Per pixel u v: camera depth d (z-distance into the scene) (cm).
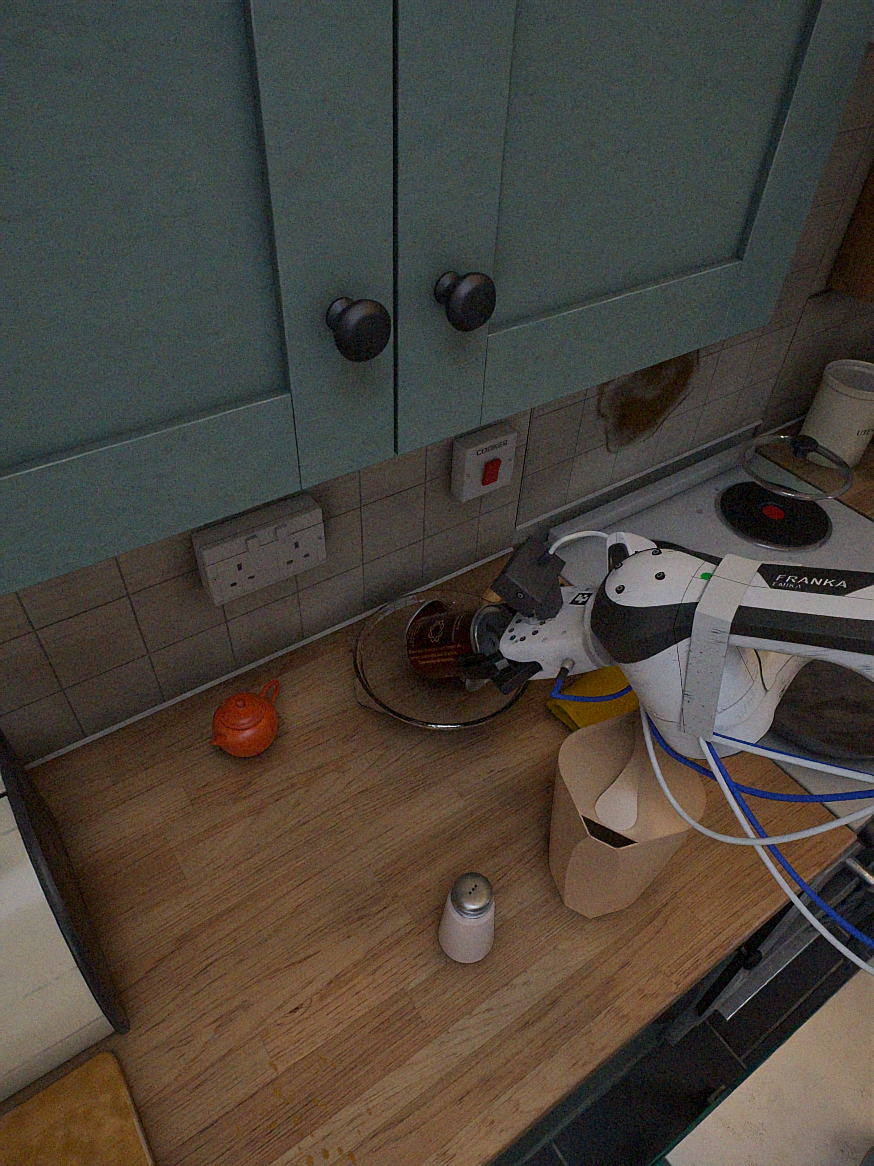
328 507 94.6
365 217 40.1
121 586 83.8
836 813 90.8
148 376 39.3
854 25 52.4
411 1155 65.4
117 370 38.2
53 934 65.1
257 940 77.9
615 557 71.4
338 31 34.1
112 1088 66.4
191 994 74.0
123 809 88.0
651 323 59.0
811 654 47.4
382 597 111.5
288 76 34.0
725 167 54.6
